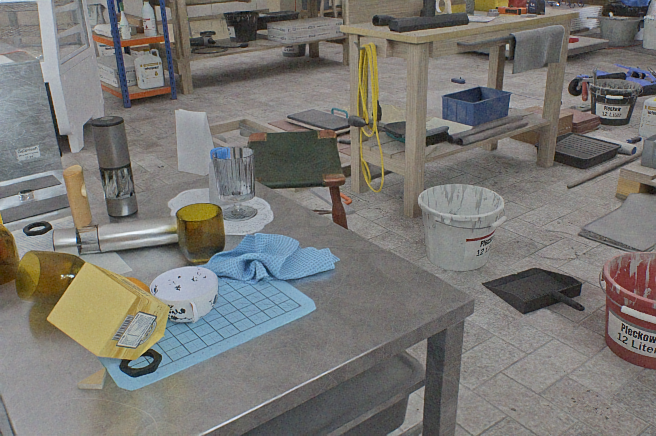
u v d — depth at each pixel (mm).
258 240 1063
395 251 2376
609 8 7519
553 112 3028
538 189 2898
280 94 4736
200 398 737
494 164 3218
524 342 1834
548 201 2769
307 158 2055
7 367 797
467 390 1650
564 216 2622
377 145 2769
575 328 1890
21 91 2401
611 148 3251
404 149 2698
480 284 2140
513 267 2241
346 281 981
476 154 3367
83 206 1173
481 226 2130
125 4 6549
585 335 1856
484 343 1835
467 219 2094
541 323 1919
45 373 785
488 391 1644
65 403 733
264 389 750
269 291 952
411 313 895
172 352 818
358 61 2645
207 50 5035
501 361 1757
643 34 6553
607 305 1758
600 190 2868
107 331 701
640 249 2314
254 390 749
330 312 901
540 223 2566
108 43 4401
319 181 1765
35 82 2421
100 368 792
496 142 3418
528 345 1820
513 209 2700
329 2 8152
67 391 752
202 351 818
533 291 2082
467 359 1769
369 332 854
